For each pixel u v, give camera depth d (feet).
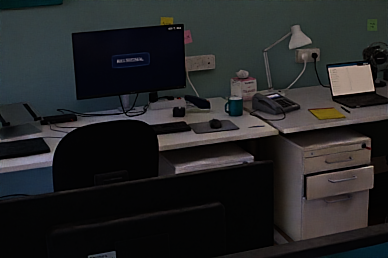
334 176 12.227
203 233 4.698
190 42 13.660
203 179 4.711
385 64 15.373
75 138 8.876
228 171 4.761
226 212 4.838
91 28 12.955
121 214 4.564
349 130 12.968
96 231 4.429
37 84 12.880
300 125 11.879
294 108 12.802
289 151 12.556
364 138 12.457
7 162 10.472
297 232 12.659
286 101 12.997
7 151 10.791
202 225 4.679
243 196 4.852
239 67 14.186
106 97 13.399
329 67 13.495
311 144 12.226
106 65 12.174
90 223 4.436
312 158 12.130
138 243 4.530
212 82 14.069
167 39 12.429
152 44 12.359
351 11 14.736
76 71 12.020
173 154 11.946
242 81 13.528
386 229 4.038
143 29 12.231
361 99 13.328
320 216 12.508
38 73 12.834
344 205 12.628
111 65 12.205
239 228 4.908
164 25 12.340
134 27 13.230
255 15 14.010
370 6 14.863
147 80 12.503
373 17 14.959
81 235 4.401
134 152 9.285
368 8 14.859
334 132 12.877
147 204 4.618
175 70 12.634
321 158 12.194
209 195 4.758
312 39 14.589
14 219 4.333
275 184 13.313
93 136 8.918
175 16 13.449
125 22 13.146
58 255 4.382
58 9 12.656
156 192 4.618
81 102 13.256
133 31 12.179
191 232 4.665
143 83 12.492
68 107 13.194
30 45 12.652
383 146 15.928
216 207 4.688
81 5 12.781
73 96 13.173
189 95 12.922
